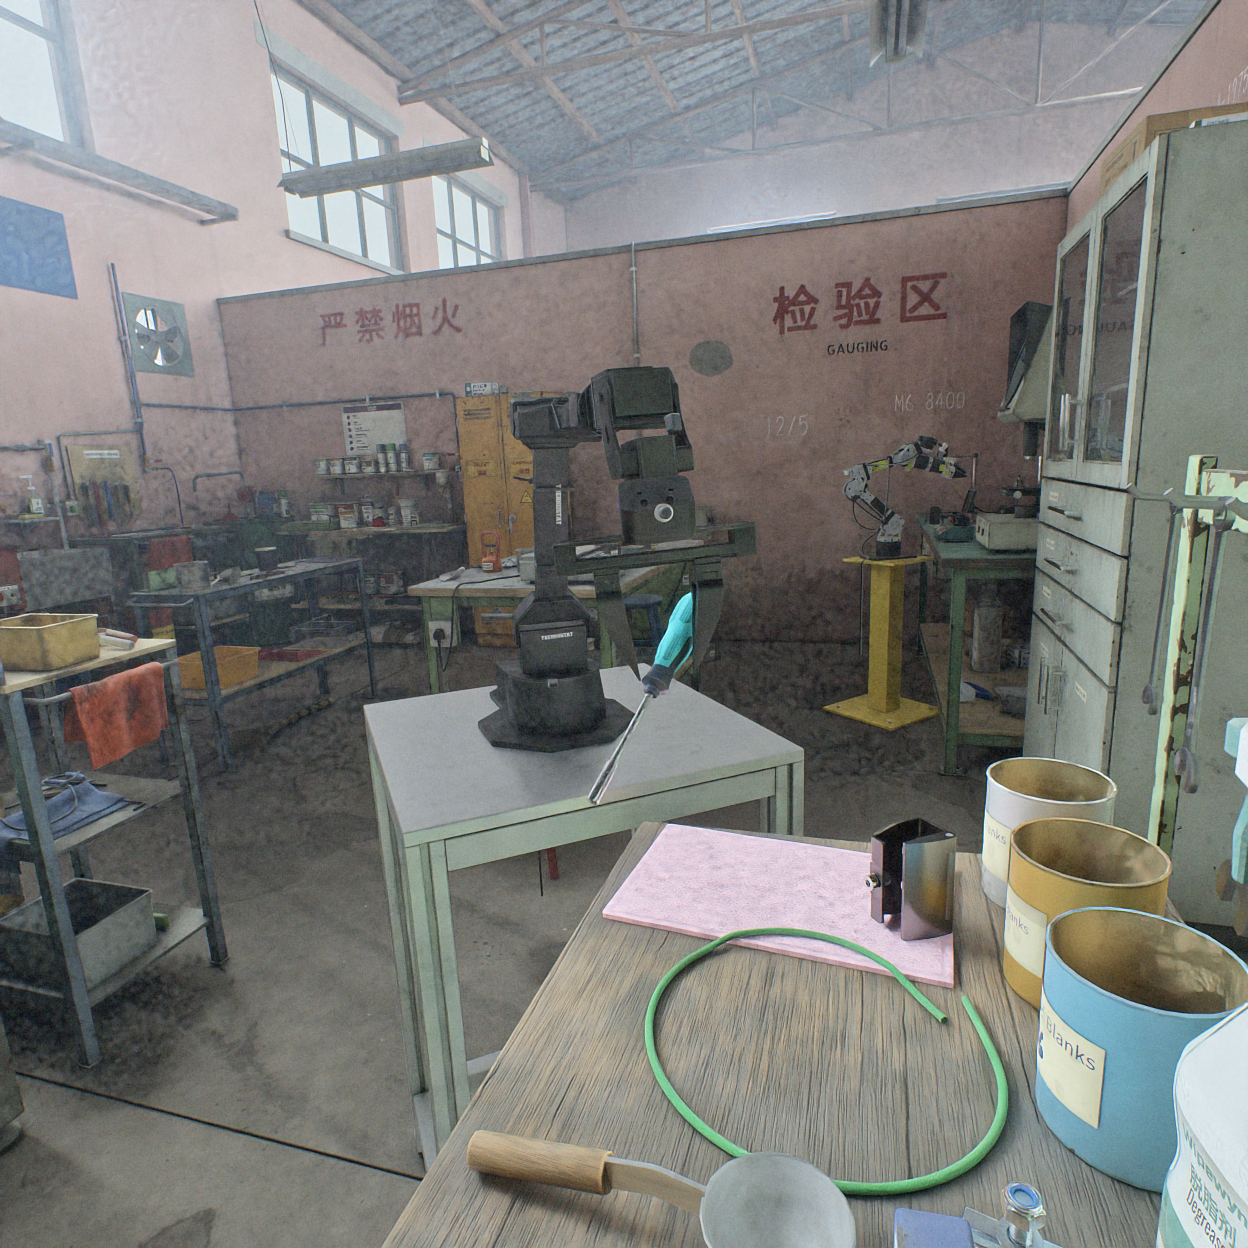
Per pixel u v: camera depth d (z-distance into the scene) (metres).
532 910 2.106
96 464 4.784
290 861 2.432
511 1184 0.418
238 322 5.638
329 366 5.497
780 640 4.971
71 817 1.684
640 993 0.563
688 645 0.620
